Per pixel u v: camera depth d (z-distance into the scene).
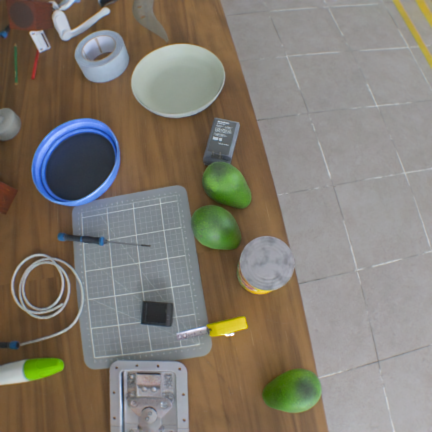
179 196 0.565
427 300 1.309
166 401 0.456
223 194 0.503
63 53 0.685
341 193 1.472
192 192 0.570
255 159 0.586
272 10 1.851
